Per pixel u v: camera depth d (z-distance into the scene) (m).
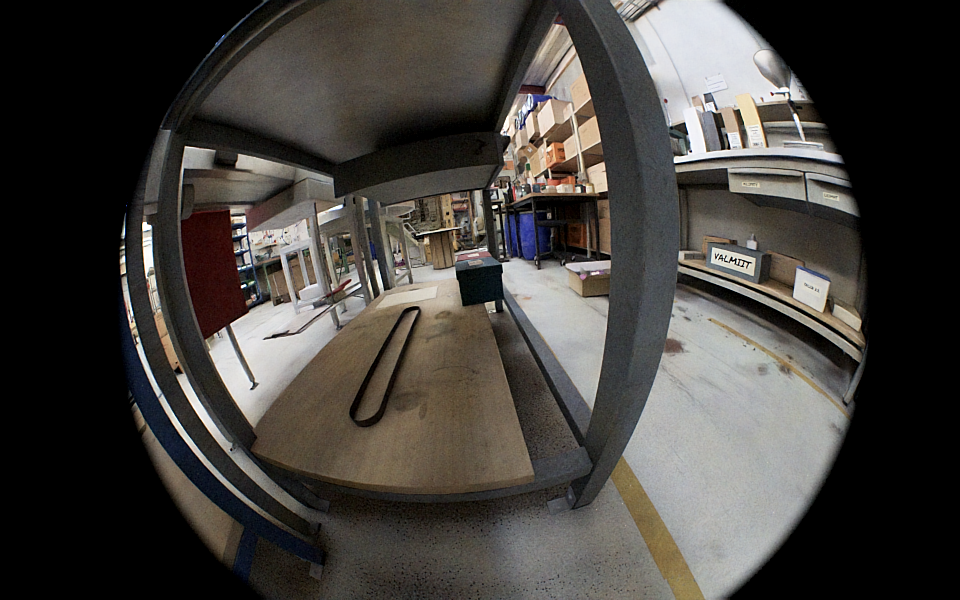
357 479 0.172
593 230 2.278
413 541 0.214
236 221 2.095
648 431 0.378
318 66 0.125
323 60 0.118
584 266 1.486
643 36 0.621
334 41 0.090
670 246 0.114
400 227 1.897
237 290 0.462
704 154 0.558
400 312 0.727
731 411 0.300
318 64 0.120
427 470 0.198
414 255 3.590
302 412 0.267
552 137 2.664
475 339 0.494
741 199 0.745
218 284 0.356
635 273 0.126
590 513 0.245
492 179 0.757
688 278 1.373
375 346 0.503
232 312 0.428
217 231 0.325
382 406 0.290
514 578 0.148
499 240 4.783
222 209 0.324
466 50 0.210
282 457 0.166
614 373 0.164
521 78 0.271
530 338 0.512
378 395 0.329
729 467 0.178
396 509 0.277
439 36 0.161
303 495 0.212
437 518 0.269
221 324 0.362
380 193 0.682
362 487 0.173
